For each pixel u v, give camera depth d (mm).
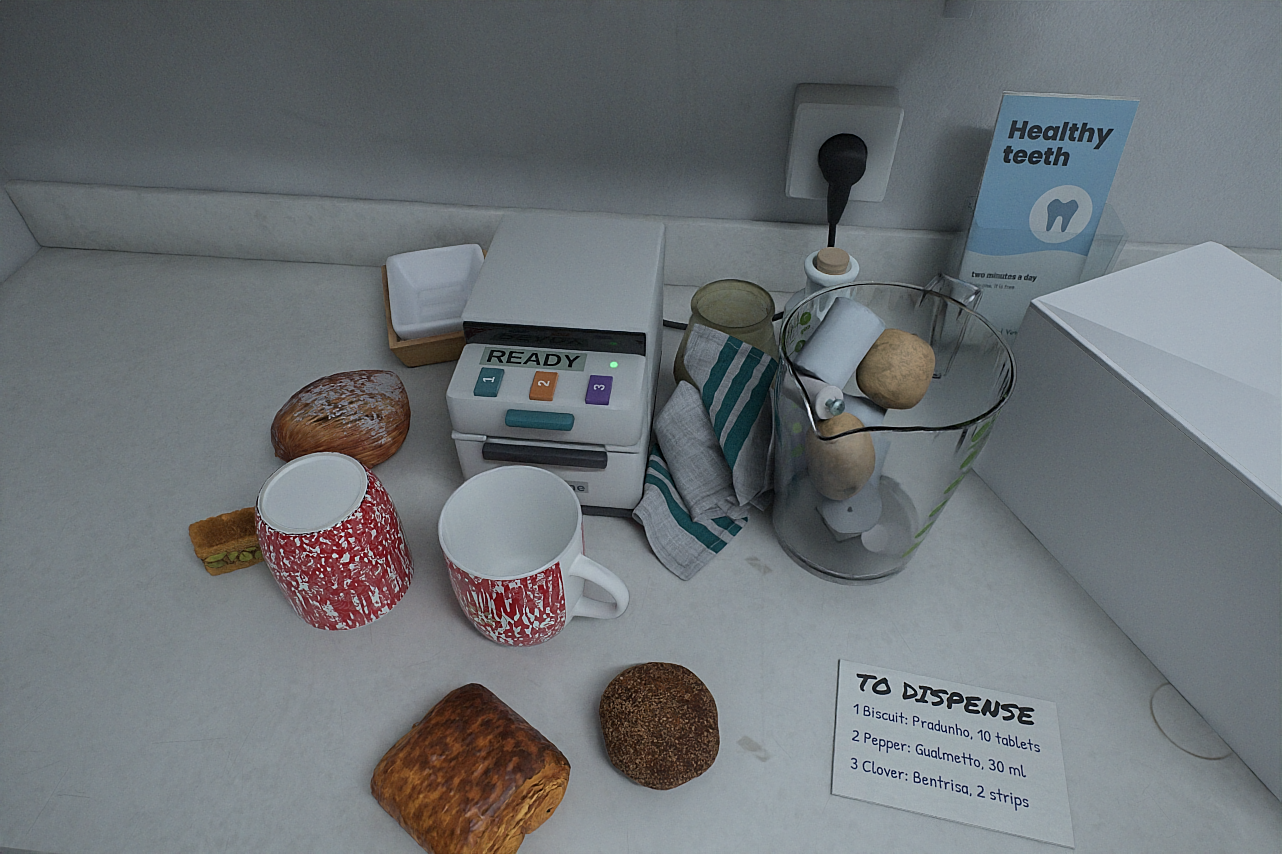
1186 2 590
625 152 717
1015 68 634
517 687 504
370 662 516
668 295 784
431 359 703
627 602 483
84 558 571
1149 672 512
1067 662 516
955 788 460
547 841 442
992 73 638
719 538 581
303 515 483
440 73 683
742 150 705
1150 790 462
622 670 512
